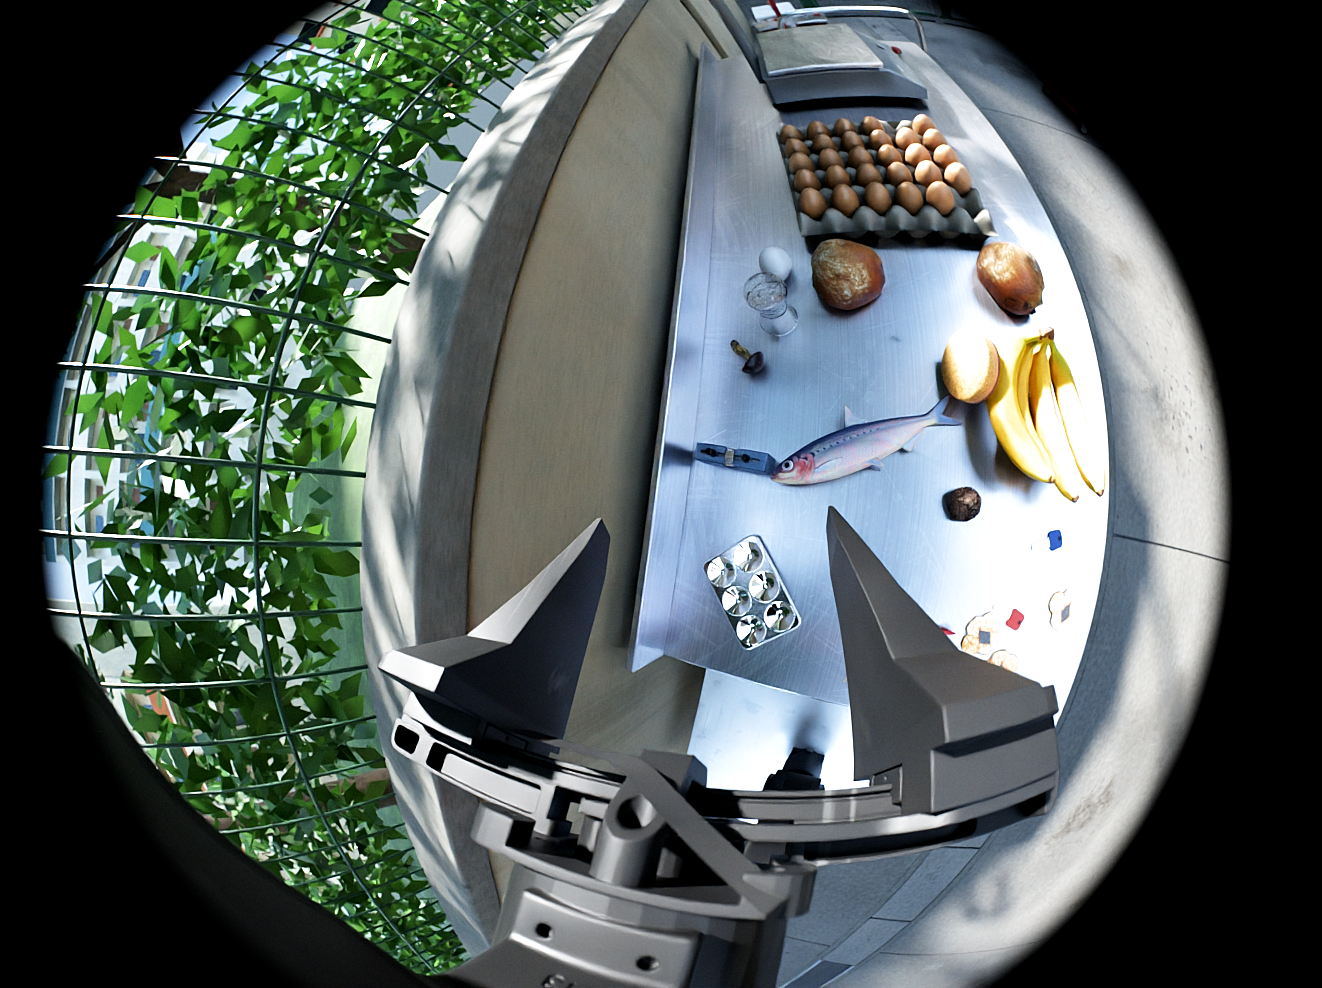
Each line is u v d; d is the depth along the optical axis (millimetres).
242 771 316
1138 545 369
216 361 244
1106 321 384
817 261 341
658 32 300
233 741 129
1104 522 170
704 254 456
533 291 288
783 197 402
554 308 312
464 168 293
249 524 329
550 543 356
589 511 400
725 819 61
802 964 773
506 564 313
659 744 663
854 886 824
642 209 392
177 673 183
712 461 429
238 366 416
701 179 426
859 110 291
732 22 215
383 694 295
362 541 315
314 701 419
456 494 251
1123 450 423
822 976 661
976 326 271
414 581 230
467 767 76
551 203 275
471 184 260
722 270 464
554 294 308
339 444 542
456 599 259
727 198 455
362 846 511
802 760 405
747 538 431
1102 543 171
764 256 387
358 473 249
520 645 90
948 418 302
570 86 219
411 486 235
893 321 335
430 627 240
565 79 210
